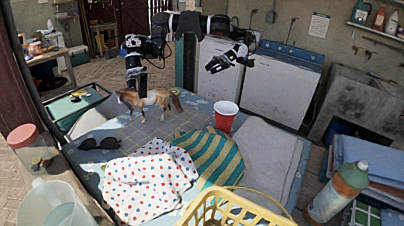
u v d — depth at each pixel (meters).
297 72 1.662
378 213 0.304
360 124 1.411
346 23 1.517
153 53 0.694
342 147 0.417
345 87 1.384
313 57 1.789
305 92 1.693
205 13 1.987
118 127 0.603
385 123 1.247
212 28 0.825
